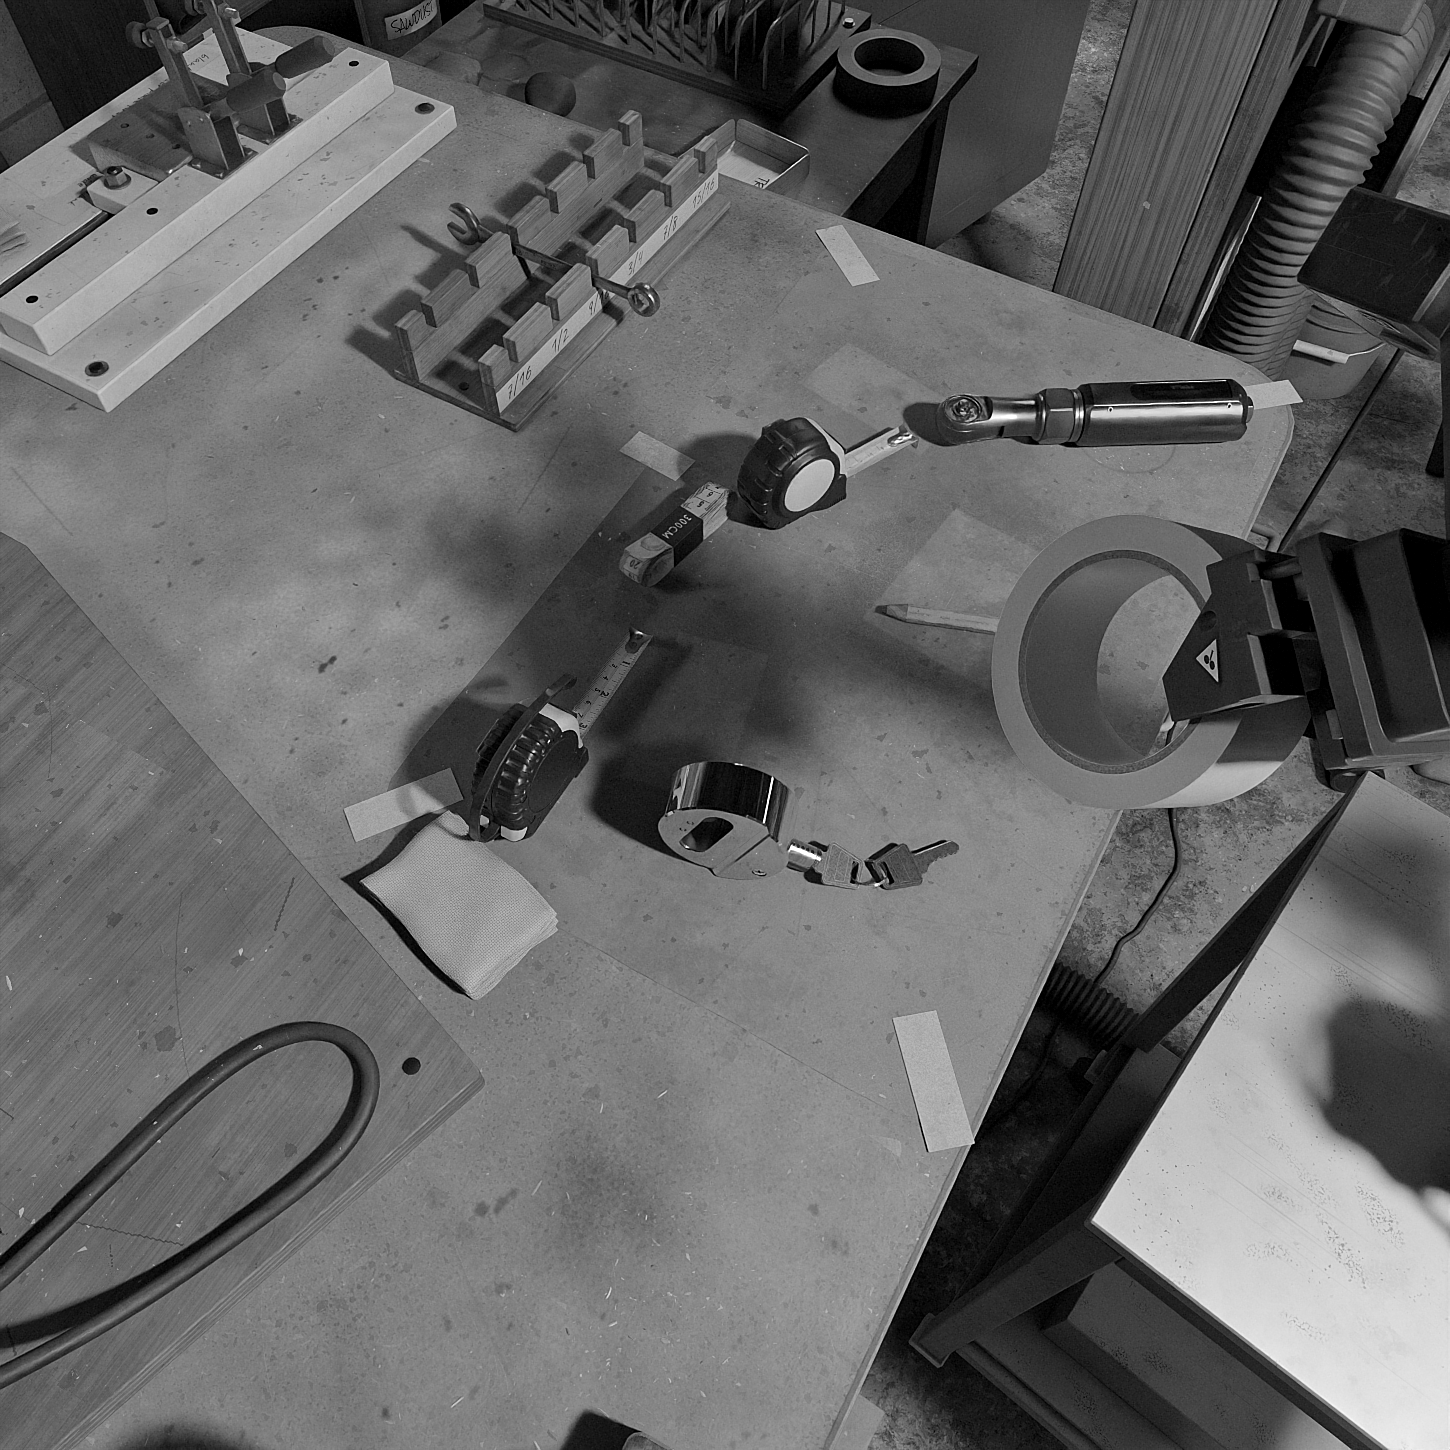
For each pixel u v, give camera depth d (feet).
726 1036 2.083
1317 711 1.279
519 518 2.711
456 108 3.567
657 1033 2.084
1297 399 2.940
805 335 3.047
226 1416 1.771
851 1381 1.804
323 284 3.134
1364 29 2.841
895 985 2.134
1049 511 2.738
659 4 4.311
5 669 2.401
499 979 2.129
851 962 2.156
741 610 2.577
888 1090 2.035
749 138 4.090
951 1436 4.358
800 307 3.104
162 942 2.097
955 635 2.547
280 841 2.205
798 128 4.178
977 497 2.758
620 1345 1.827
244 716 2.422
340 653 2.507
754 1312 1.853
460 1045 2.069
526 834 2.233
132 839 2.203
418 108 3.444
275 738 2.395
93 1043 2.001
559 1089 2.031
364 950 2.094
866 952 2.166
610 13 4.467
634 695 2.457
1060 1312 3.755
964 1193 4.806
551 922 2.168
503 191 3.355
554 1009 2.105
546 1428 1.767
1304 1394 2.226
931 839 2.289
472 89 3.621
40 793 2.250
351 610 2.567
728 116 4.212
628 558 2.556
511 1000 2.113
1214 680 1.296
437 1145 1.980
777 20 4.073
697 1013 2.104
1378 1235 2.343
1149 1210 2.363
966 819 2.313
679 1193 1.944
